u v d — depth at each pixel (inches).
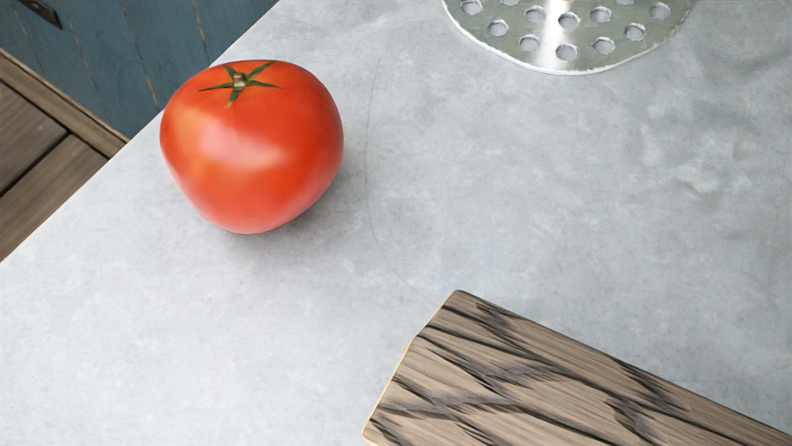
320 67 19.13
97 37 52.93
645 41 19.09
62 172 60.57
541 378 14.28
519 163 18.14
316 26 19.54
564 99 18.70
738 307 16.87
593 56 18.97
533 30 19.26
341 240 17.58
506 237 17.53
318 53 19.27
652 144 18.24
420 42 19.32
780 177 17.89
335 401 16.35
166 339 16.88
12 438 16.22
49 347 16.87
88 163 60.79
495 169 18.10
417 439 13.78
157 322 17.01
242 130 15.80
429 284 17.19
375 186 18.01
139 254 17.56
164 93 52.53
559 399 14.06
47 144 61.43
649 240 17.43
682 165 18.04
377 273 17.30
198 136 15.91
